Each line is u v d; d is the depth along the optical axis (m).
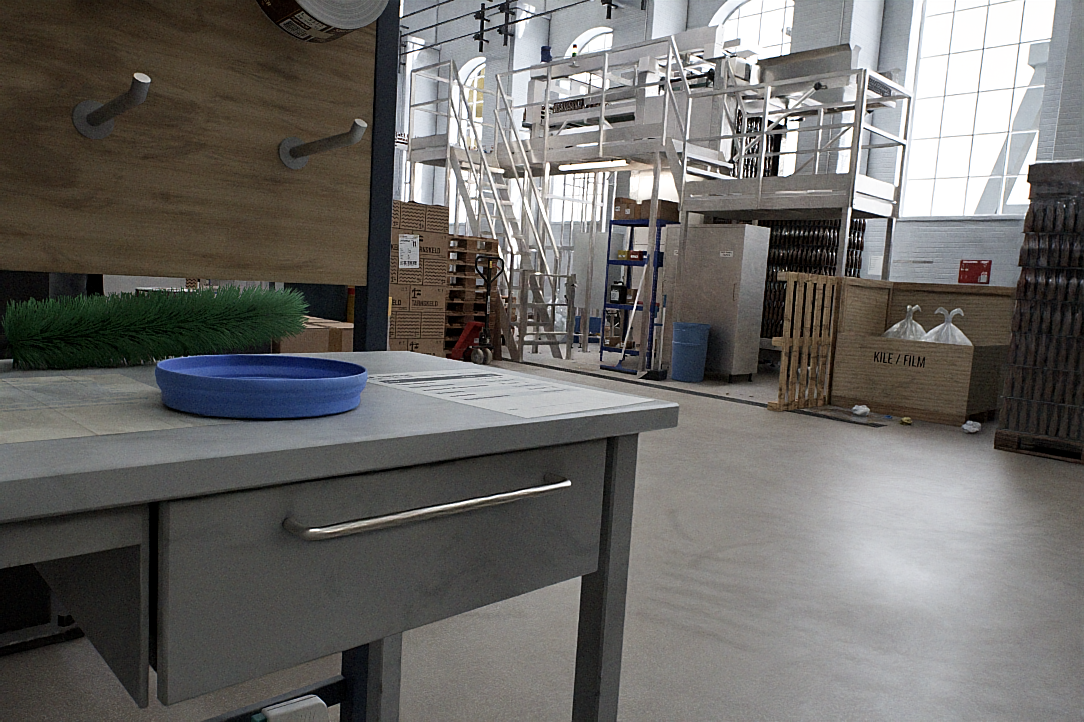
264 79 1.053
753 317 8.668
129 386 0.755
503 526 0.744
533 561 0.778
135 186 0.960
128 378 0.803
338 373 0.782
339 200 1.150
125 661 0.571
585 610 0.893
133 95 0.794
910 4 11.984
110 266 0.952
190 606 0.546
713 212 9.049
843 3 11.695
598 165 10.257
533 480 0.764
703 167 9.903
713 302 8.664
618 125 11.466
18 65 0.865
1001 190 11.468
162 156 0.977
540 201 10.272
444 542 0.696
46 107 0.887
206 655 0.558
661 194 10.391
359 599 0.642
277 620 0.593
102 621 0.612
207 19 0.994
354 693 1.273
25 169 0.881
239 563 0.567
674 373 8.566
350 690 1.274
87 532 0.508
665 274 9.152
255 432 0.589
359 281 1.189
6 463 0.463
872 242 12.518
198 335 0.935
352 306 5.789
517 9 16.923
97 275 2.198
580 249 11.523
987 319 7.304
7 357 1.925
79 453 0.496
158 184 0.978
